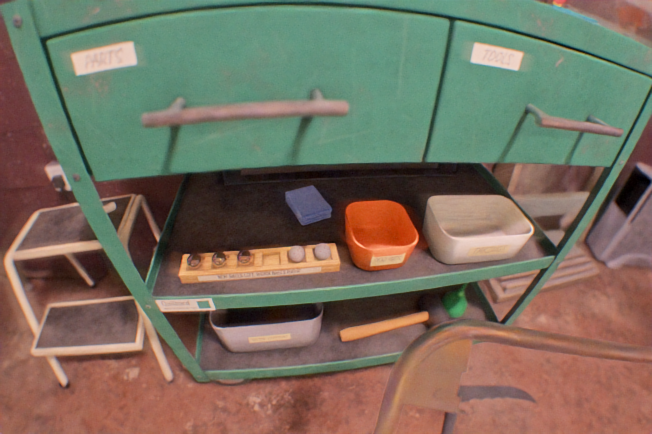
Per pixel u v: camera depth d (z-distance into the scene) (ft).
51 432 1.829
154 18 0.617
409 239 1.648
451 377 0.850
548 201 3.063
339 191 2.174
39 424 1.849
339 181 2.274
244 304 1.425
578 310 3.091
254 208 1.991
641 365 2.401
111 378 2.346
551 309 3.130
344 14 0.688
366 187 2.227
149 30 0.630
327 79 0.802
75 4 0.536
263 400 2.389
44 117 0.688
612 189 3.842
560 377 2.455
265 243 1.747
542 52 0.790
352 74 0.801
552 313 3.084
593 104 0.935
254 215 1.936
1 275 3.062
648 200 2.893
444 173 2.429
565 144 1.053
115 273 3.342
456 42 0.761
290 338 2.061
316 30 0.708
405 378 0.858
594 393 2.261
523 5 0.688
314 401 2.409
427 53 0.779
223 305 1.411
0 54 1.617
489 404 2.333
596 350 0.788
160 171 0.904
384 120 0.908
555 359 2.620
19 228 2.754
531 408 2.252
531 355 2.687
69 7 0.536
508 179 2.925
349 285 1.450
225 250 1.689
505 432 2.112
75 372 2.313
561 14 0.703
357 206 1.773
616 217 3.399
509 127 0.973
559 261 1.640
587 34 0.746
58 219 2.151
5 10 0.476
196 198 2.057
